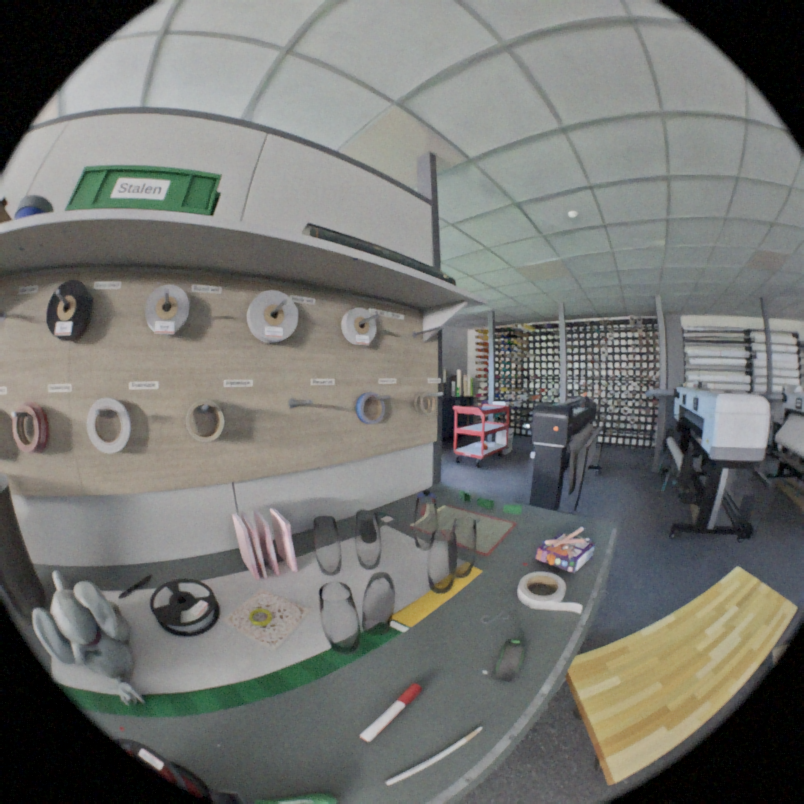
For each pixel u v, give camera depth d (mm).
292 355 795
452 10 311
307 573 610
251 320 658
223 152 555
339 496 945
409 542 801
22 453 178
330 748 143
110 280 391
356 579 608
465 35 439
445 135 1104
